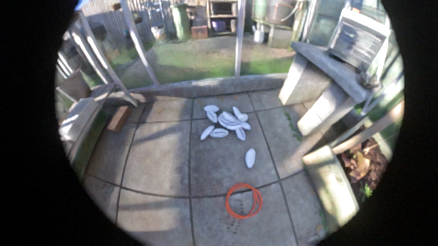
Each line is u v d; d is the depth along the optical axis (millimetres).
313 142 499
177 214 255
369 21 161
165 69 599
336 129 537
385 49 214
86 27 209
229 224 243
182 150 491
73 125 177
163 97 735
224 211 286
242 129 574
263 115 669
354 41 268
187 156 470
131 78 576
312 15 428
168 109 692
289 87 641
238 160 465
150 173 372
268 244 161
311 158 372
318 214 211
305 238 144
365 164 177
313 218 204
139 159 412
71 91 250
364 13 196
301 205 268
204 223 241
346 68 313
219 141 541
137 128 555
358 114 448
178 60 577
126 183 296
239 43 551
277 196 321
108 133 479
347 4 361
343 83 258
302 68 502
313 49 441
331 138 496
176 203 292
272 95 806
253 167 436
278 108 709
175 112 677
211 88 756
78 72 293
